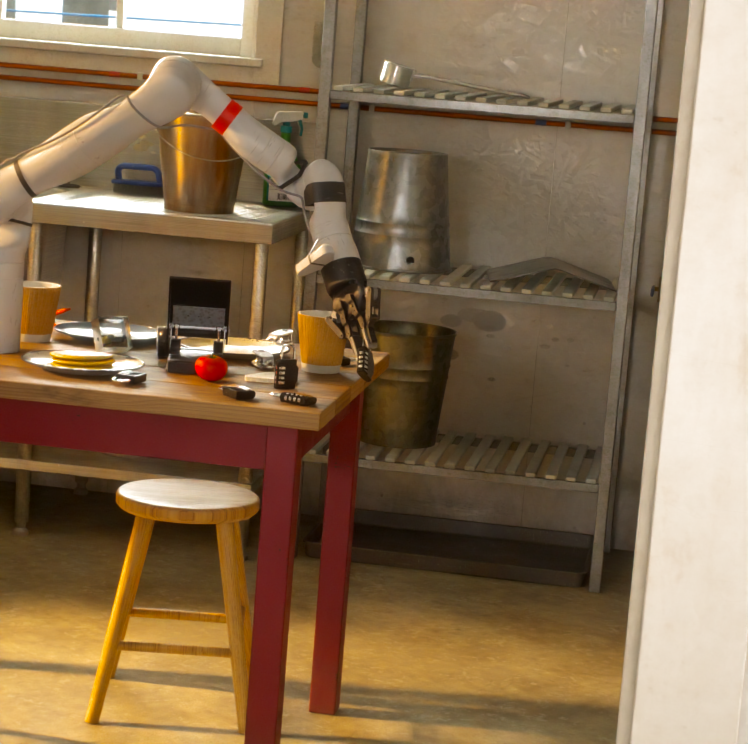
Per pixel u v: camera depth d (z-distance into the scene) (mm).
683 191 1837
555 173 6137
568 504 6271
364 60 6177
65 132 3993
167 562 5727
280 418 3780
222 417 3797
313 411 3781
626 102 6077
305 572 5732
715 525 1863
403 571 5822
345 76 6192
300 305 6245
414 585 5685
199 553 5847
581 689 4891
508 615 5464
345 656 5003
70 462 5861
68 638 4979
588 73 6082
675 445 1858
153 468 5865
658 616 1883
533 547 6193
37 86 6341
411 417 5916
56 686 4626
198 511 4358
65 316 6430
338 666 4556
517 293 5676
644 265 6135
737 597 1869
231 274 6330
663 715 1895
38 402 3898
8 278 4115
